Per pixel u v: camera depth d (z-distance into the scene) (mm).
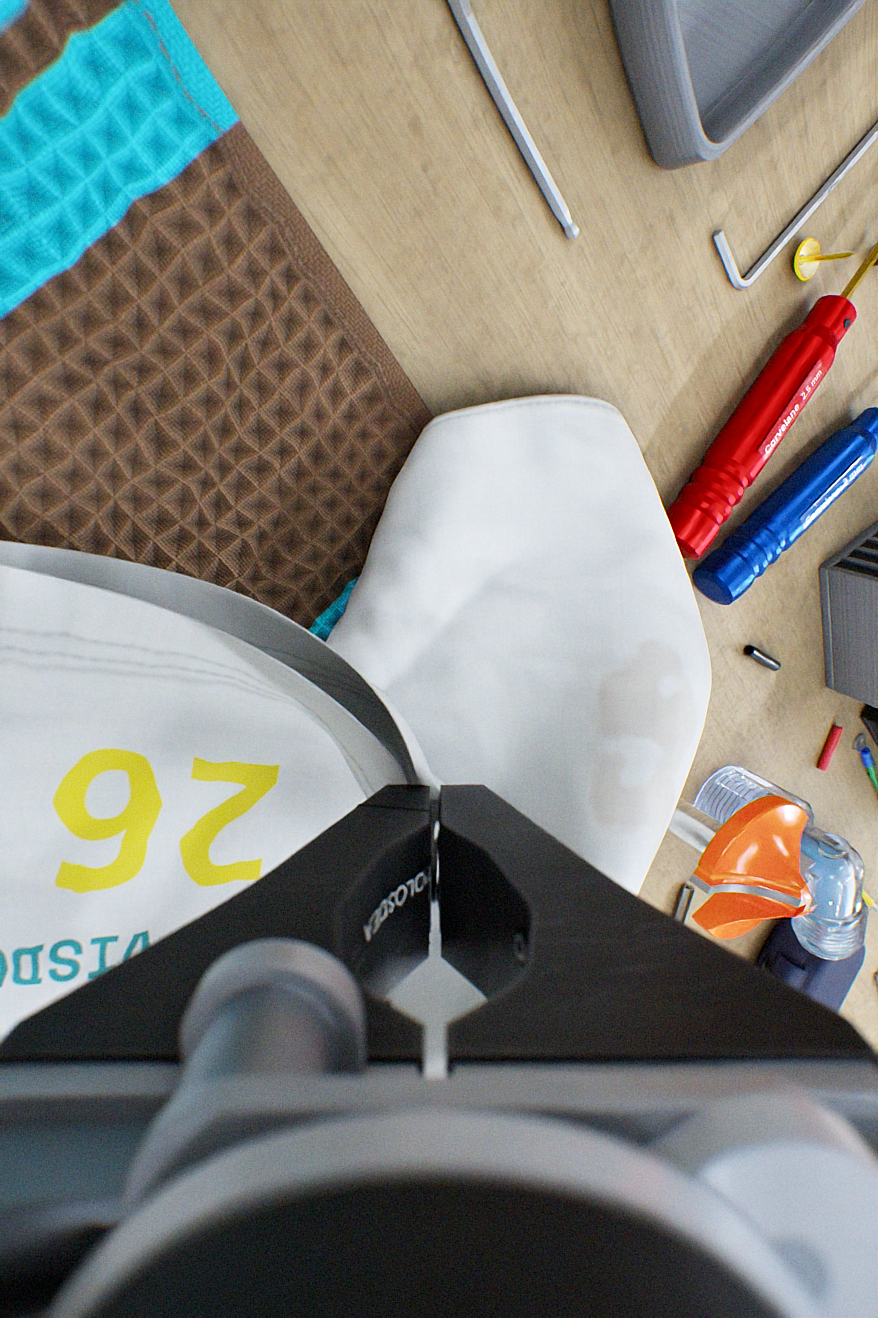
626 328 191
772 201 202
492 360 175
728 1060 71
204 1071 55
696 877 204
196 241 134
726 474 210
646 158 177
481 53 147
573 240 175
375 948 115
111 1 119
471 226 161
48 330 127
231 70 130
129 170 125
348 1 136
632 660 183
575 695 186
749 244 203
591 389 192
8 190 119
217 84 127
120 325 132
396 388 162
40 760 148
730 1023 75
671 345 201
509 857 114
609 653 184
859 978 439
